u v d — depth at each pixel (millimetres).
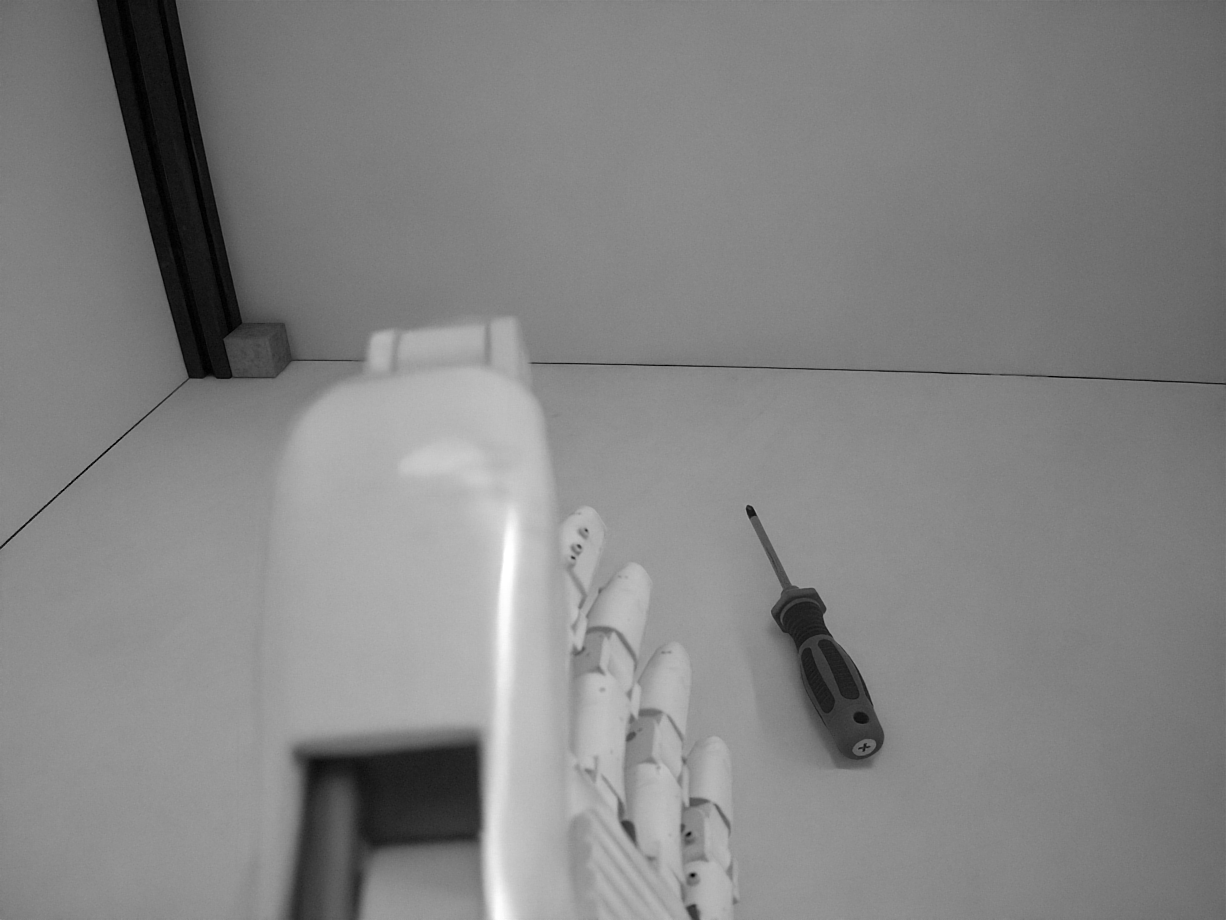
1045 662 388
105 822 320
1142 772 329
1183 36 522
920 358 664
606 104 588
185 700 379
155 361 643
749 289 649
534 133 603
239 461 569
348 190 637
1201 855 293
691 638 411
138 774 341
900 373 669
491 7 561
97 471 562
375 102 601
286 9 571
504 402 57
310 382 677
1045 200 591
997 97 559
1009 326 643
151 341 636
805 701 374
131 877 299
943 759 342
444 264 661
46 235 514
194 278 642
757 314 659
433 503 51
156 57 557
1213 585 431
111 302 585
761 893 294
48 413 525
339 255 665
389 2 564
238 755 351
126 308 603
